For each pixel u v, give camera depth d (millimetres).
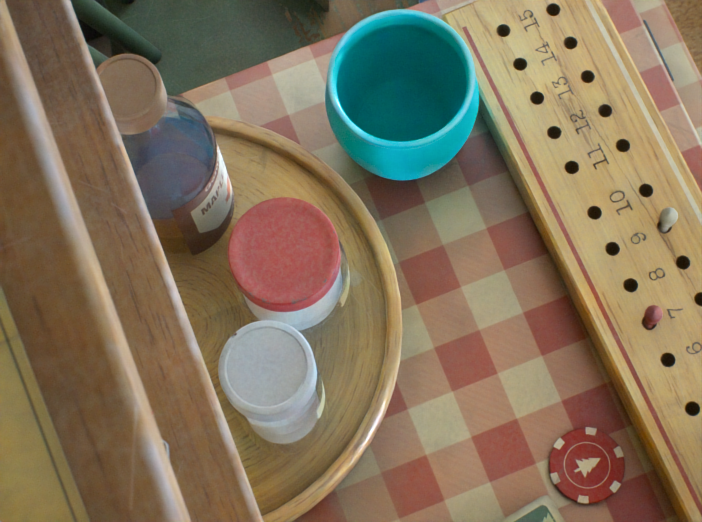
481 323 863
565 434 842
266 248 771
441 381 855
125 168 586
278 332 729
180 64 1232
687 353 830
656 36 932
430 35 851
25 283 281
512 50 881
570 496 832
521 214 879
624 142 867
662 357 837
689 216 851
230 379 723
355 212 846
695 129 915
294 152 856
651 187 856
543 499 821
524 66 886
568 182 858
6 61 294
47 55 599
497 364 856
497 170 887
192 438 557
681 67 926
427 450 845
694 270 842
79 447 273
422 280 871
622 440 843
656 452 817
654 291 840
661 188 856
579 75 875
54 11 604
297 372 723
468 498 837
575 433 841
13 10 605
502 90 874
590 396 850
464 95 864
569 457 838
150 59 1222
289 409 721
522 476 839
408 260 874
